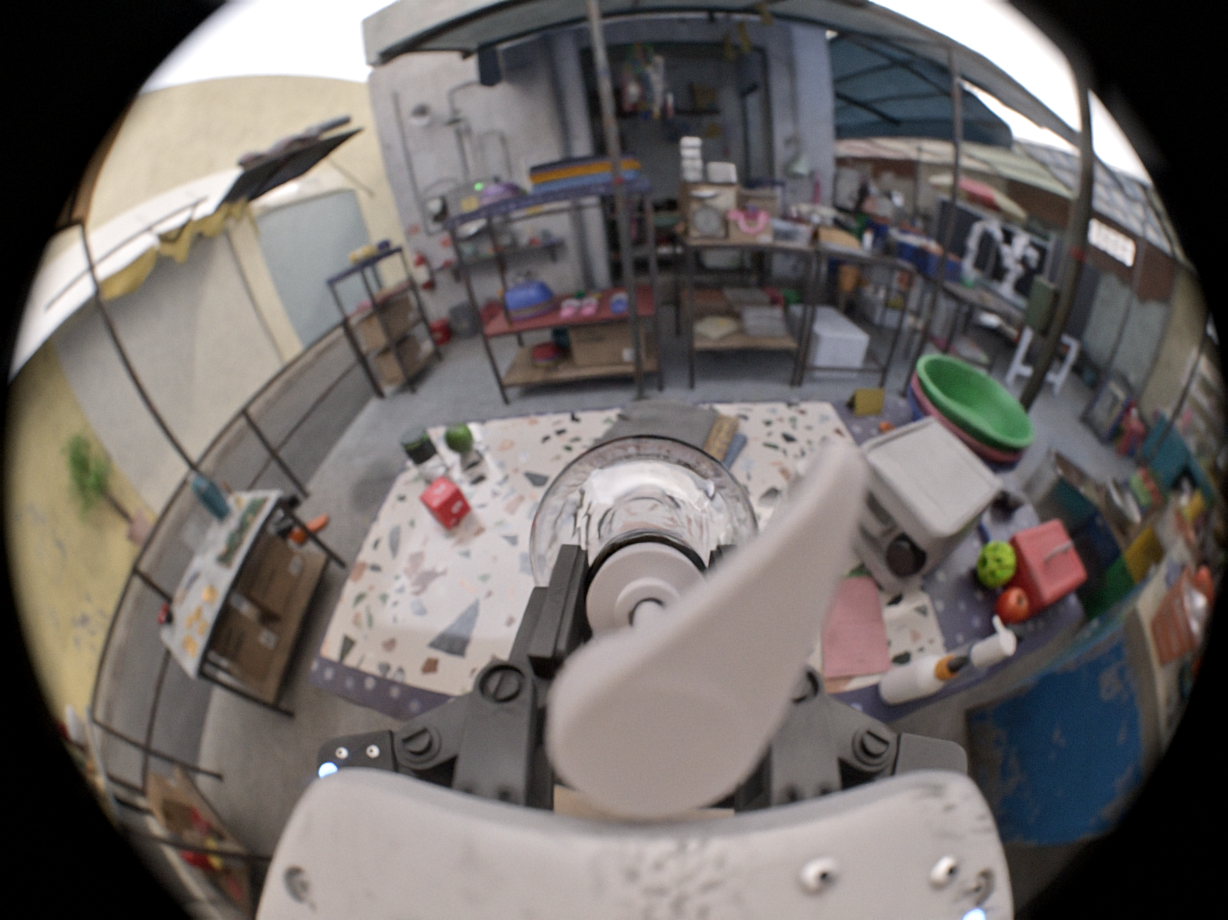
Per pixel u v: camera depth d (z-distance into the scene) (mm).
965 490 319
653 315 1779
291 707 891
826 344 1902
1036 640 241
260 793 530
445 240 2723
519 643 73
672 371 2294
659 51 2133
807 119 1702
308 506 1808
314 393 3286
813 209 1637
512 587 478
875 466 368
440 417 2270
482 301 3275
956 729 614
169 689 690
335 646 412
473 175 2288
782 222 1508
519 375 2182
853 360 1961
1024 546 298
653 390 2152
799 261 2785
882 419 640
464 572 502
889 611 368
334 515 1715
